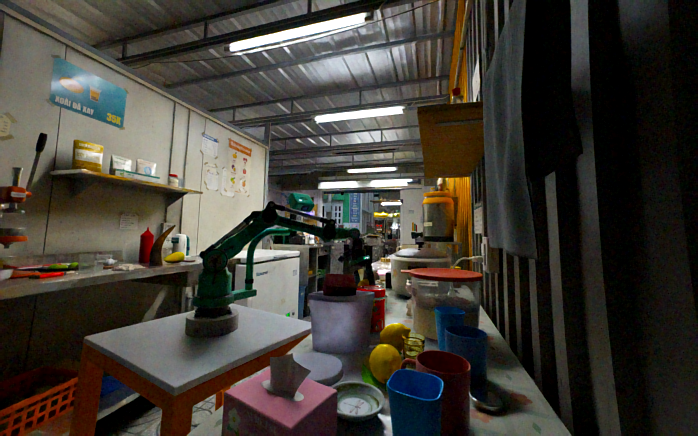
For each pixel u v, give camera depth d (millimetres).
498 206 501
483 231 1214
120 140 2038
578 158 423
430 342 738
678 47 269
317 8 2280
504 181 404
